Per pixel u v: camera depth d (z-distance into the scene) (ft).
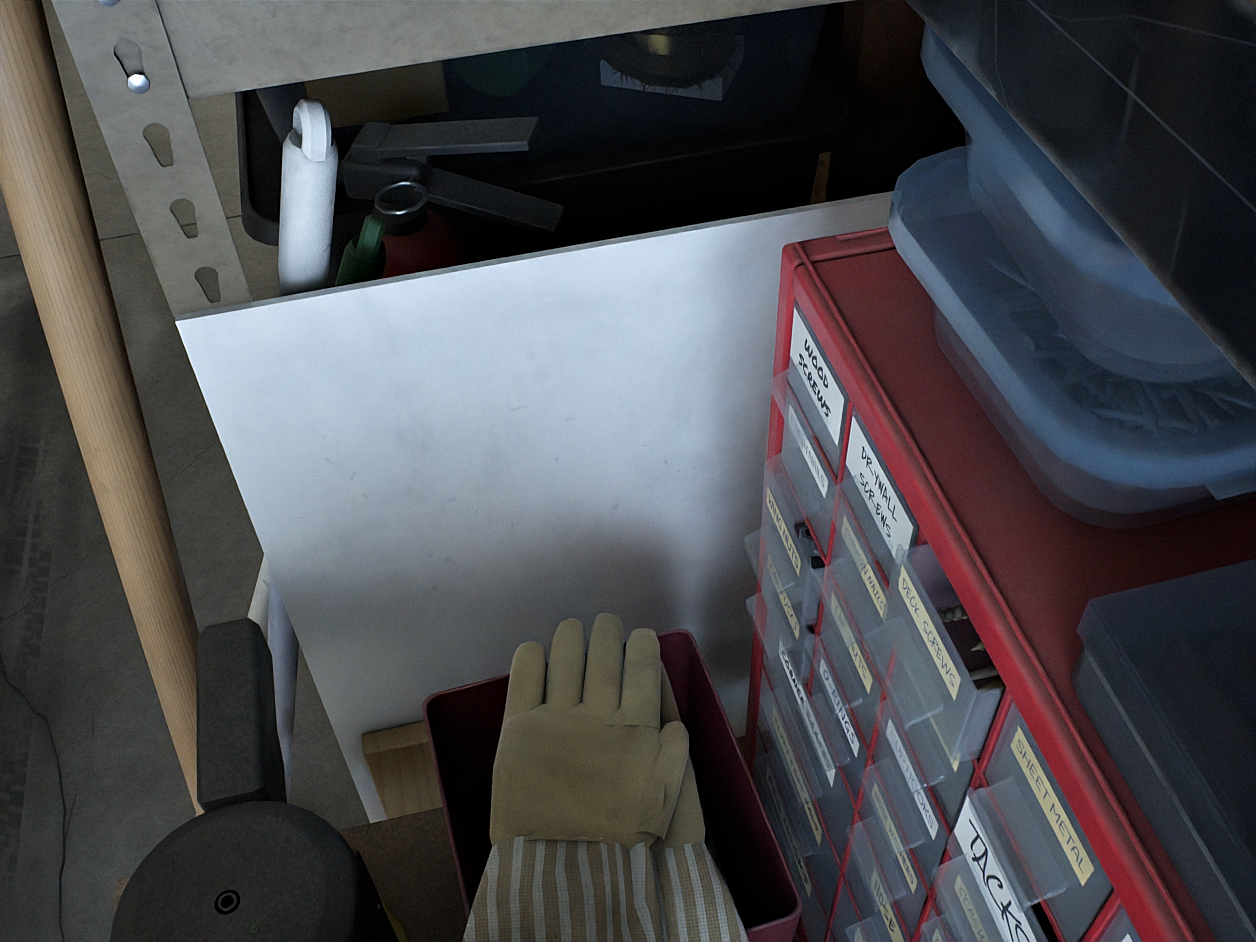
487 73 2.789
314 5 1.574
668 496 2.391
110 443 1.956
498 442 2.183
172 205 9.145
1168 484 1.166
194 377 7.759
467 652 2.577
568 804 1.844
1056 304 1.195
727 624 2.732
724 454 2.348
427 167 2.250
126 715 6.001
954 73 3.085
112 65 1.556
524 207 2.269
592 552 2.452
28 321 8.224
